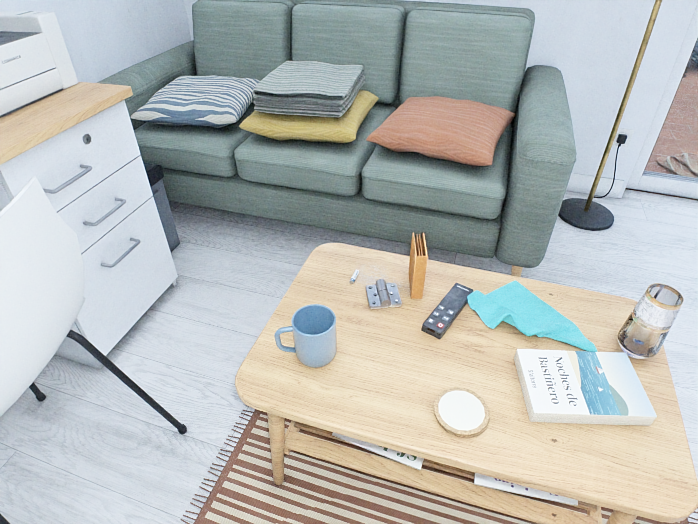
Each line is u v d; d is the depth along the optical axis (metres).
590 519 0.885
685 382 1.337
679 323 1.526
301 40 1.876
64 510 1.063
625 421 0.758
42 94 1.157
